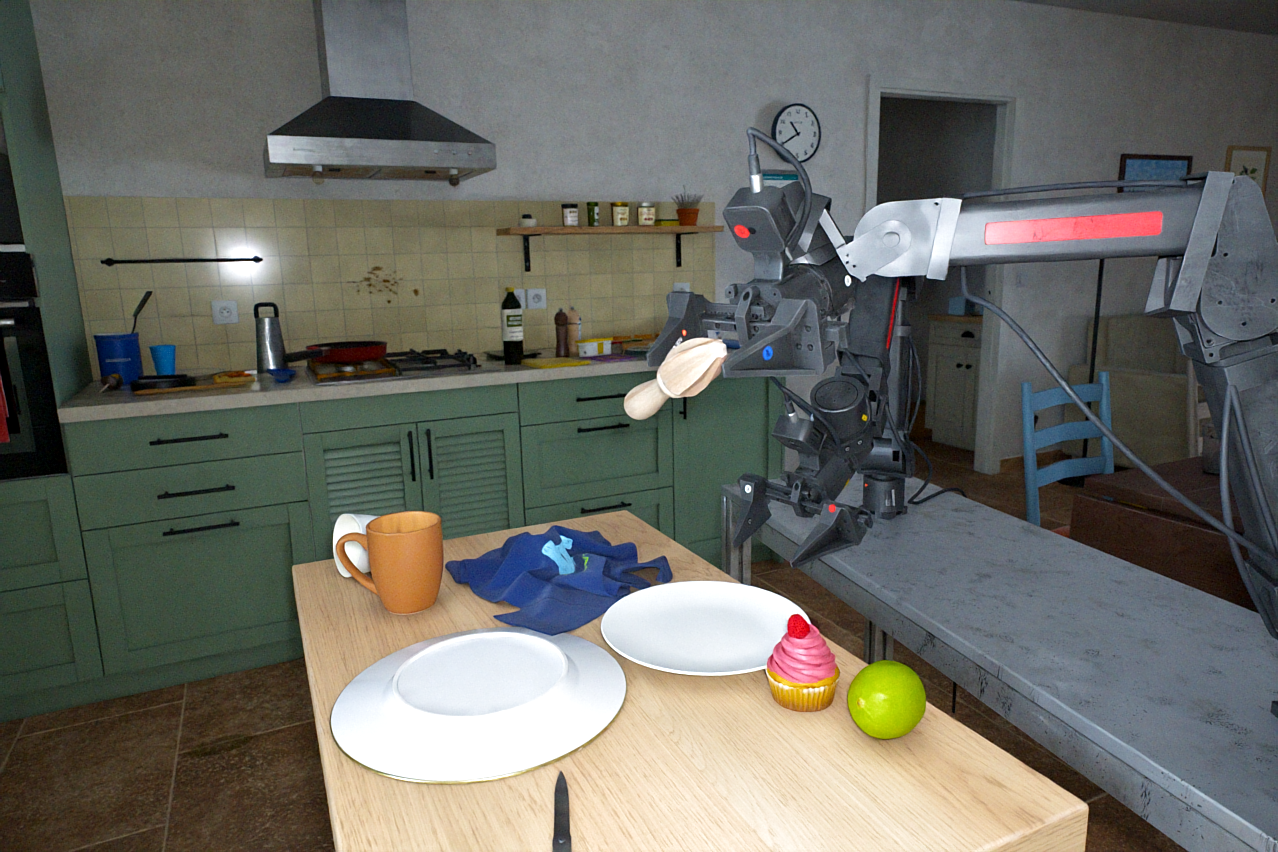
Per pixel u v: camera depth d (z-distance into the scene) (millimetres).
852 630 2818
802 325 614
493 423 2800
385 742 682
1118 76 4607
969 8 4085
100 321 2752
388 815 604
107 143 2687
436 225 3160
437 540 943
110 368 2647
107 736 2303
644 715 725
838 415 924
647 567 1069
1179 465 1988
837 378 959
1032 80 4342
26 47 2420
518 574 1006
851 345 1044
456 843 573
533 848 566
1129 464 4510
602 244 3462
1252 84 5108
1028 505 2355
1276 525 638
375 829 590
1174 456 4285
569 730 693
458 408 2739
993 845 561
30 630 2335
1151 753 655
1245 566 639
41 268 2255
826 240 702
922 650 919
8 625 2311
